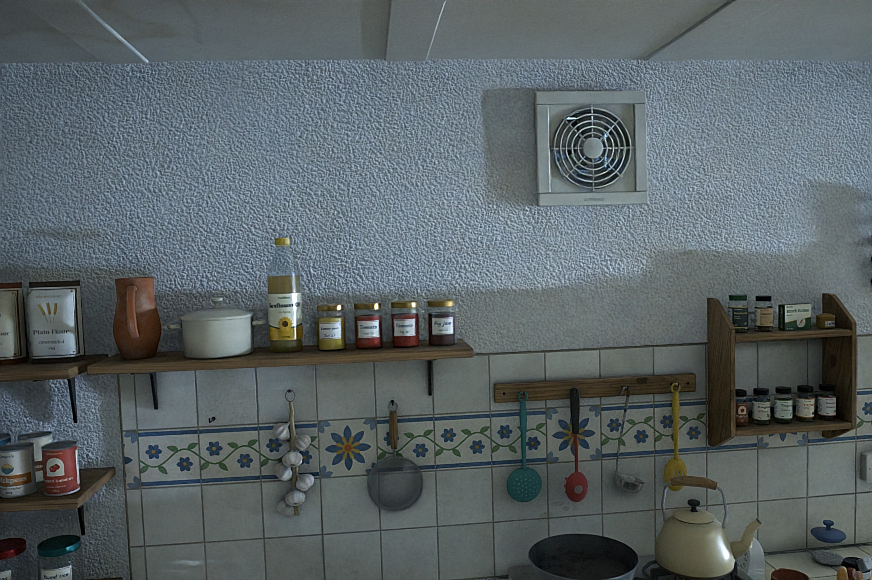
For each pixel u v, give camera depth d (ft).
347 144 6.022
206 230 5.931
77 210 5.809
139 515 5.946
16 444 5.365
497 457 6.255
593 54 6.063
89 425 5.902
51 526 5.910
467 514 6.251
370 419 6.117
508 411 6.245
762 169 6.430
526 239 6.228
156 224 5.883
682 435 6.431
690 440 6.442
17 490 5.174
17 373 5.019
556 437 6.304
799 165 6.467
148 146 5.845
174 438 5.946
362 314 6.106
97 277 5.854
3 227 5.752
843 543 6.663
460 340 6.010
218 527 6.022
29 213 5.770
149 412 5.914
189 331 5.365
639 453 6.395
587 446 6.339
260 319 5.677
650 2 4.783
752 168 6.419
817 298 6.549
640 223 6.328
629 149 6.187
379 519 6.173
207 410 5.964
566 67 6.189
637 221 6.325
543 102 6.075
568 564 5.499
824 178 6.502
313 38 5.372
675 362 6.389
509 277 6.225
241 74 5.898
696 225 6.386
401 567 6.211
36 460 5.516
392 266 6.109
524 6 4.799
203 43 5.389
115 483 5.950
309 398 6.052
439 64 6.069
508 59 6.126
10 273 5.776
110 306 5.874
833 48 6.036
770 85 6.398
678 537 5.285
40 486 5.414
